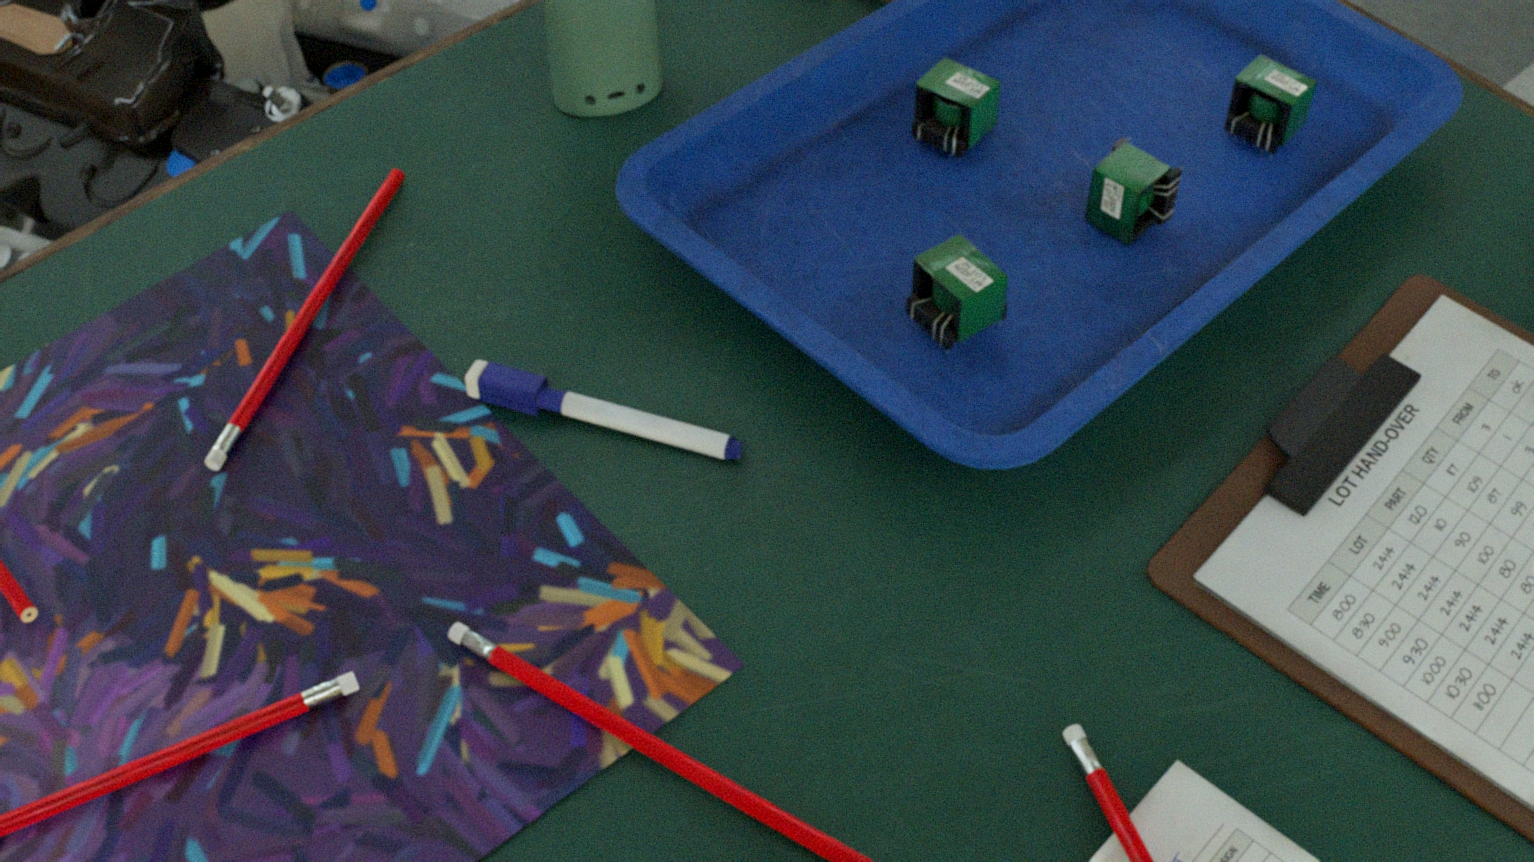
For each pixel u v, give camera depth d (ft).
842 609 2.032
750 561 2.083
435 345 2.342
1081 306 2.358
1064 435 2.074
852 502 2.142
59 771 1.886
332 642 2.005
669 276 2.424
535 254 2.461
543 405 2.230
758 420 2.237
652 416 2.200
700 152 2.484
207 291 2.420
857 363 2.160
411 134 2.657
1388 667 1.940
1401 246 2.444
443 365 2.309
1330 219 2.348
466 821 1.843
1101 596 2.036
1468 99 2.681
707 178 2.504
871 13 2.850
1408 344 2.287
